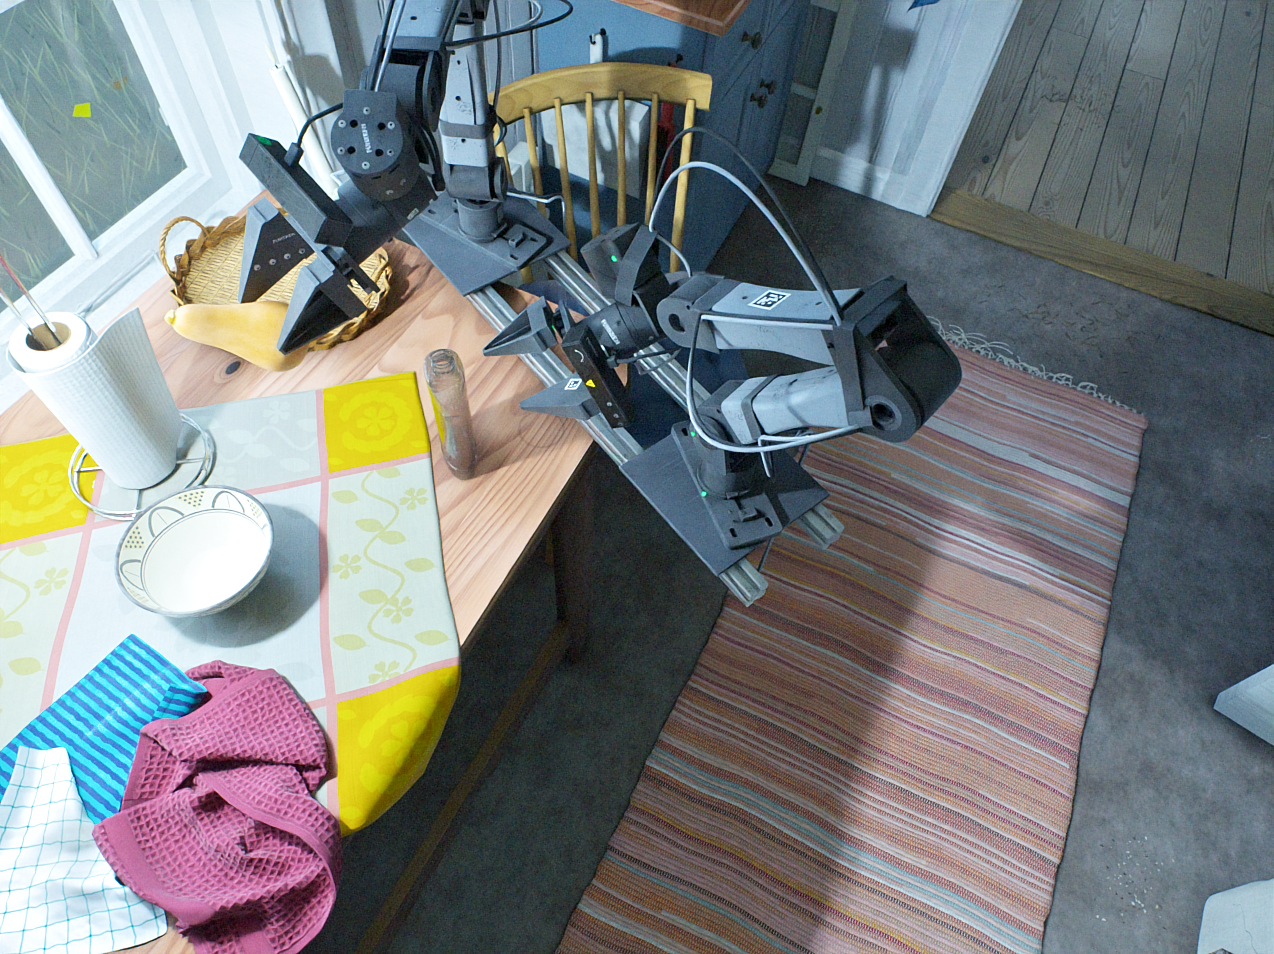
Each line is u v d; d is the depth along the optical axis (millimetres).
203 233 1274
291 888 828
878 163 2570
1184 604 1955
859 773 1691
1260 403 2301
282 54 1192
